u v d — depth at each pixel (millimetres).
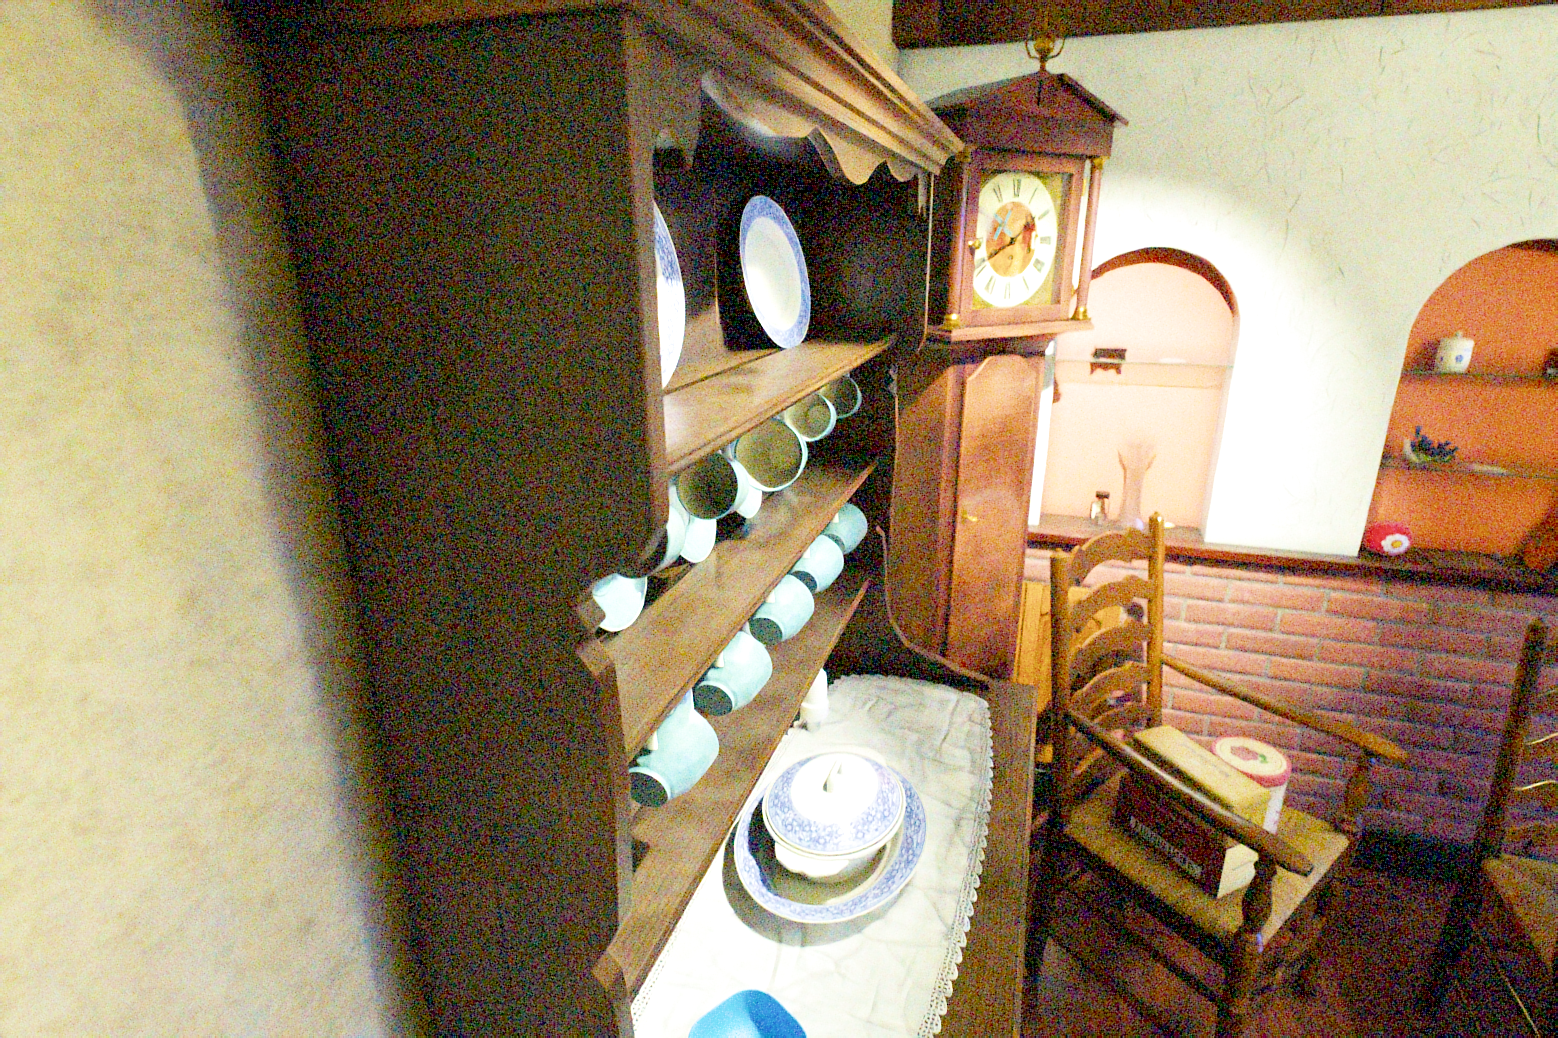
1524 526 2031
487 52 390
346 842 569
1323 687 2161
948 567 1963
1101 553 1787
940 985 876
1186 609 2208
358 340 464
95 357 390
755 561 919
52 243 369
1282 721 2216
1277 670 2178
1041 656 2357
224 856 481
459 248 426
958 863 1047
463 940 597
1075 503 2352
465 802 552
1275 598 2128
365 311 456
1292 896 1573
